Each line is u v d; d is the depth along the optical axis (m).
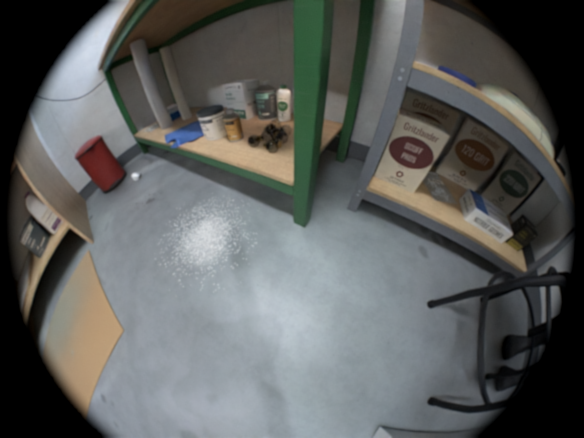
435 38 0.241
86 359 0.201
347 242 0.533
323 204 0.639
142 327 0.345
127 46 0.349
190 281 0.452
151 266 0.474
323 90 0.237
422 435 0.120
